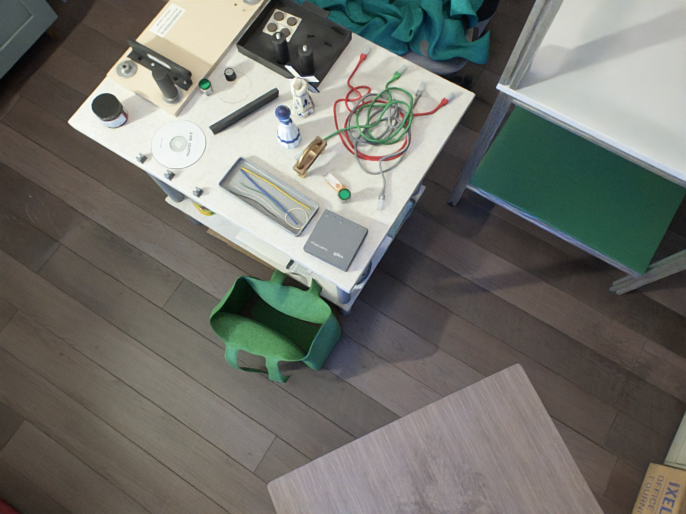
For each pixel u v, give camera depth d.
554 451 1.561
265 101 1.128
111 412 1.644
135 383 1.666
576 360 1.636
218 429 1.617
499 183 1.570
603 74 1.114
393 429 1.595
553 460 1.554
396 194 1.067
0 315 1.746
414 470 1.560
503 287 1.710
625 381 1.613
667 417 1.580
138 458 1.602
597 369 1.626
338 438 1.595
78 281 1.770
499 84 1.119
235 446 1.601
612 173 1.565
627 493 1.525
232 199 1.077
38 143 1.927
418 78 1.143
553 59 1.129
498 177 1.576
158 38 1.178
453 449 1.572
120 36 2.050
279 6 1.208
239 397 1.642
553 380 1.621
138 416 1.637
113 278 1.769
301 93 1.051
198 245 1.792
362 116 1.122
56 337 1.718
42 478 1.597
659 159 1.054
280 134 1.069
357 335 1.682
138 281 1.764
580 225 1.523
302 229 1.036
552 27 1.153
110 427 1.631
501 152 1.599
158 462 1.596
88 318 1.733
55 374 1.684
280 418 1.619
